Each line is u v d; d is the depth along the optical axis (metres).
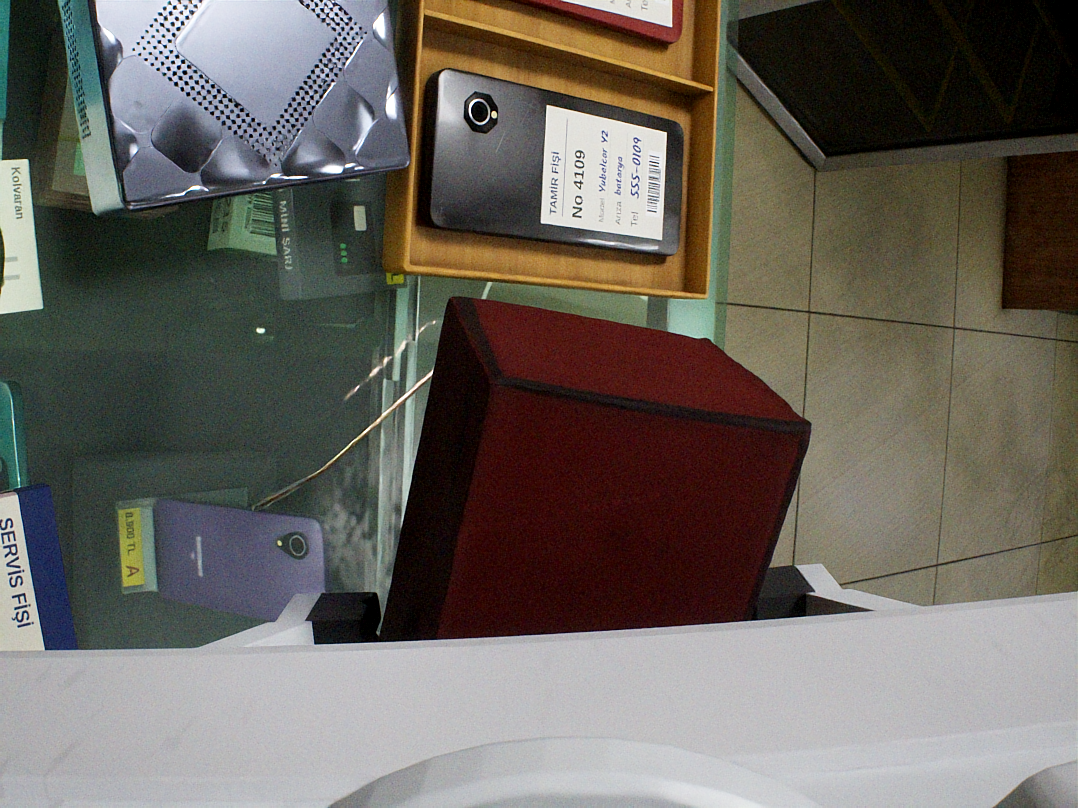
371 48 0.428
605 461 0.151
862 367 2.328
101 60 0.360
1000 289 2.709
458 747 0.105
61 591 0.399
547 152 0.529
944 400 2.562
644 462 0.152
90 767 0.102
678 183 0.589
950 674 0.113
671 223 0.588
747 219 2.054
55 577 0.397
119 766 0.103
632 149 0.564
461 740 0.106
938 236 2.497
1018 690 0.107
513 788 0.072
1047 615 0.126
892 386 2.410
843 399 2.291
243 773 0.101
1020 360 2.805
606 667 0.122
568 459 0.150
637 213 0.570
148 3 0.368
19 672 0.127
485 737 0.107
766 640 0.126
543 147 0.528
